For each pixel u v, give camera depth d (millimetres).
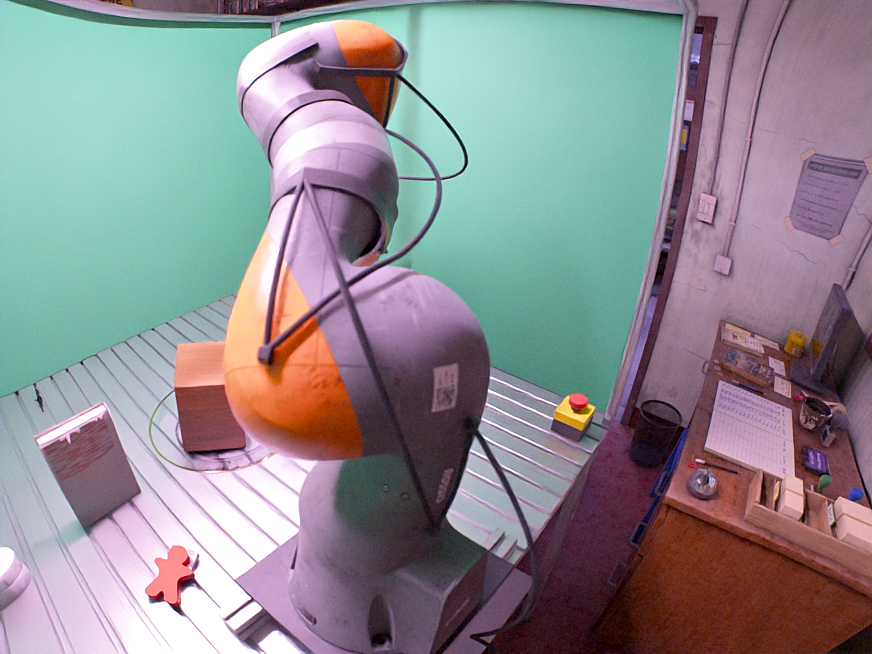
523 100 898
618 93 778
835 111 1348
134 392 1007
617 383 995
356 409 366
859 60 1277
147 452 850
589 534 1832
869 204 1386
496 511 818
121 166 1013
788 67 1379
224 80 1154
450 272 1181
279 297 377
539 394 1117
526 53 848
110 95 911
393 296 388
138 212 1107
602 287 959
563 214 951
